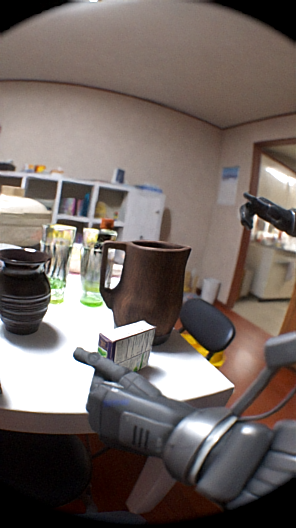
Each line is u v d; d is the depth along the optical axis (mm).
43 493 232
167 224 3108
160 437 128
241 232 2729
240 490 69
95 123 2495
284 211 440
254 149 2498
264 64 1252
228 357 1709
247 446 87
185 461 99
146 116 2673
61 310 505
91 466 355
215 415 121
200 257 3400
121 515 127
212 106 2430
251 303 3224
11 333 364
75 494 261
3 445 312
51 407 231
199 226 3281
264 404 1130
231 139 2903
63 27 1104
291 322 1562
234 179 2864
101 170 2665
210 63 1519
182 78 1920
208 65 1562
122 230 2644
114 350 291
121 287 428
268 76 1407
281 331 1631
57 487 259
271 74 1356
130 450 147
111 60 1714
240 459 83
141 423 138
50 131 2341
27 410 214
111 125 2565
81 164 2569
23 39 1168
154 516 427
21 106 2120
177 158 2946
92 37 1302
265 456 81
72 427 239
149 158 2824
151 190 2617
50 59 1630
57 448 364
